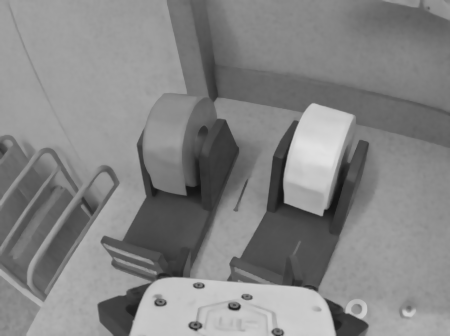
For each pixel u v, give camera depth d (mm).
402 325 311
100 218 457
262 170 476
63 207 1084
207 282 192
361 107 483
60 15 632
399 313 321
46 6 624
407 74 446
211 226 429
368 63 466
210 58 532
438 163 441
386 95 457
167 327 150
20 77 869
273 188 391
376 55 450
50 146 1103
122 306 196
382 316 324
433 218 388
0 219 1075
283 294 183
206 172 392
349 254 380
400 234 384
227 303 172
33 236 979
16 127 1124
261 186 459
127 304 198
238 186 464
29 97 928
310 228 389
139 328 149
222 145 418
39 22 670
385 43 429
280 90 525
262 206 439
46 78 820
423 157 452
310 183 337
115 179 978
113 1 561
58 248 1074
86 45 673
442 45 382
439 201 402
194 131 387
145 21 572
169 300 173
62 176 1248
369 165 457
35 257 740
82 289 390
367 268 364
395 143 476
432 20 364
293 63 523
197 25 469
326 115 342
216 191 426
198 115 389
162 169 386
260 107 559
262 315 165
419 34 391
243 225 425
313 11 444
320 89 493
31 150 1208
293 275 231
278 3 457
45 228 1021
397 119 468
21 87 907
